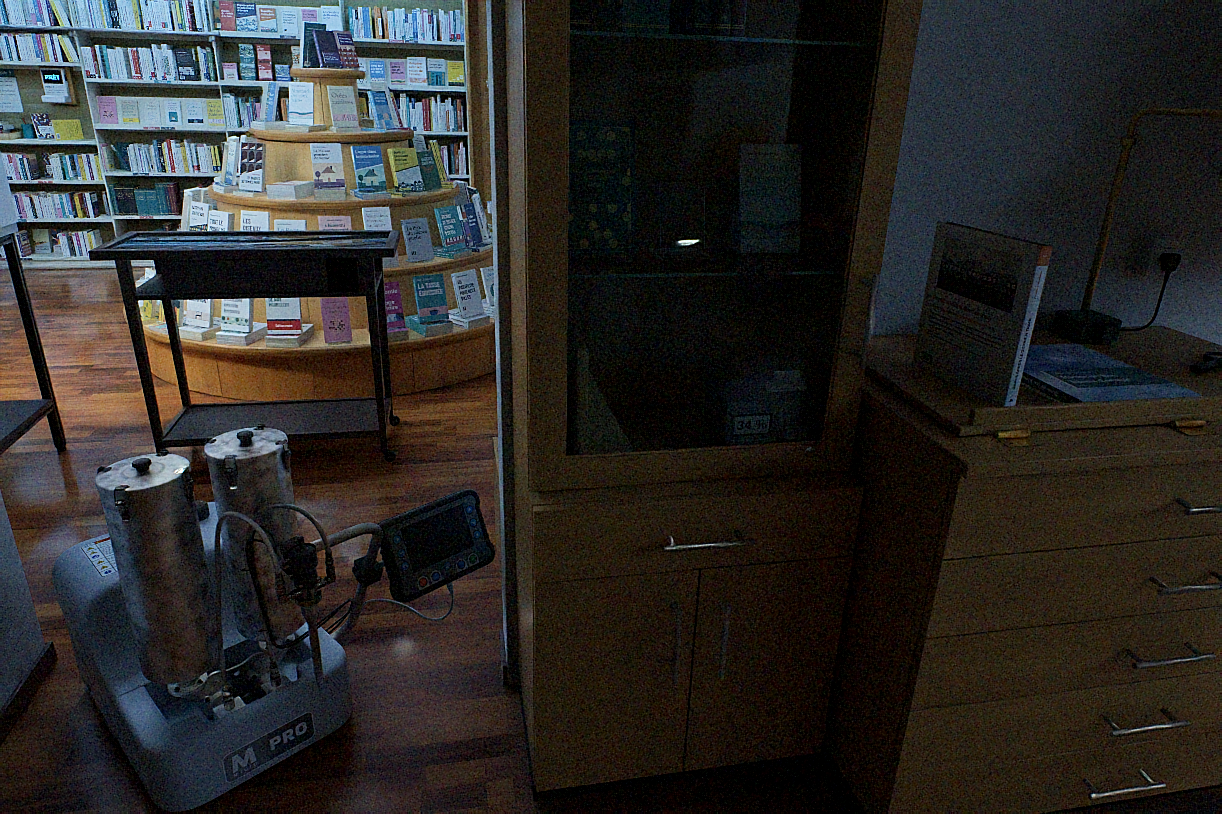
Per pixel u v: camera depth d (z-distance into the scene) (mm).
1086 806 1704
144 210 6072
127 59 5754
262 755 1698
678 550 1395
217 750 1616
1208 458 1289
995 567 1315
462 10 6183
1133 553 1364
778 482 1481
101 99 5835
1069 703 1478
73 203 6009
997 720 1457
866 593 1531
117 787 1694
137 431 3377
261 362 3645
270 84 4018
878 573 1483
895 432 1403
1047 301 1896
